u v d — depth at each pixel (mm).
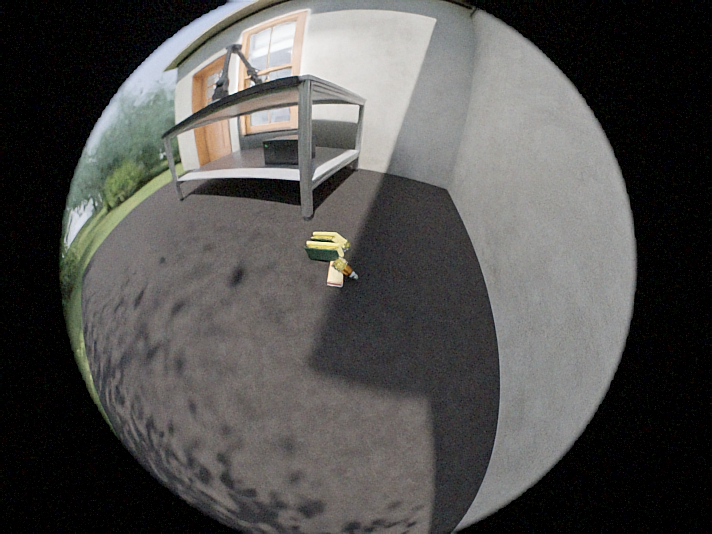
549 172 320
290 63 1096
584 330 135
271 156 1124
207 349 482
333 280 721
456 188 1491
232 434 296
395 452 315
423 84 1055
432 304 706
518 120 425
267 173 1012
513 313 521
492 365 495
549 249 364
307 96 553
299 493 185
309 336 584
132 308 471
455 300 724
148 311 502
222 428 300
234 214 1106
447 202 1501
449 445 304
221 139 2160
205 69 929
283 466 257
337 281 719
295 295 697
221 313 596
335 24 609
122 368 228
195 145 2044
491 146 790
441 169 1665
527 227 507
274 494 161
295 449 310
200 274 715
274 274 762
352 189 1452
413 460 285
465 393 435
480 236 954
